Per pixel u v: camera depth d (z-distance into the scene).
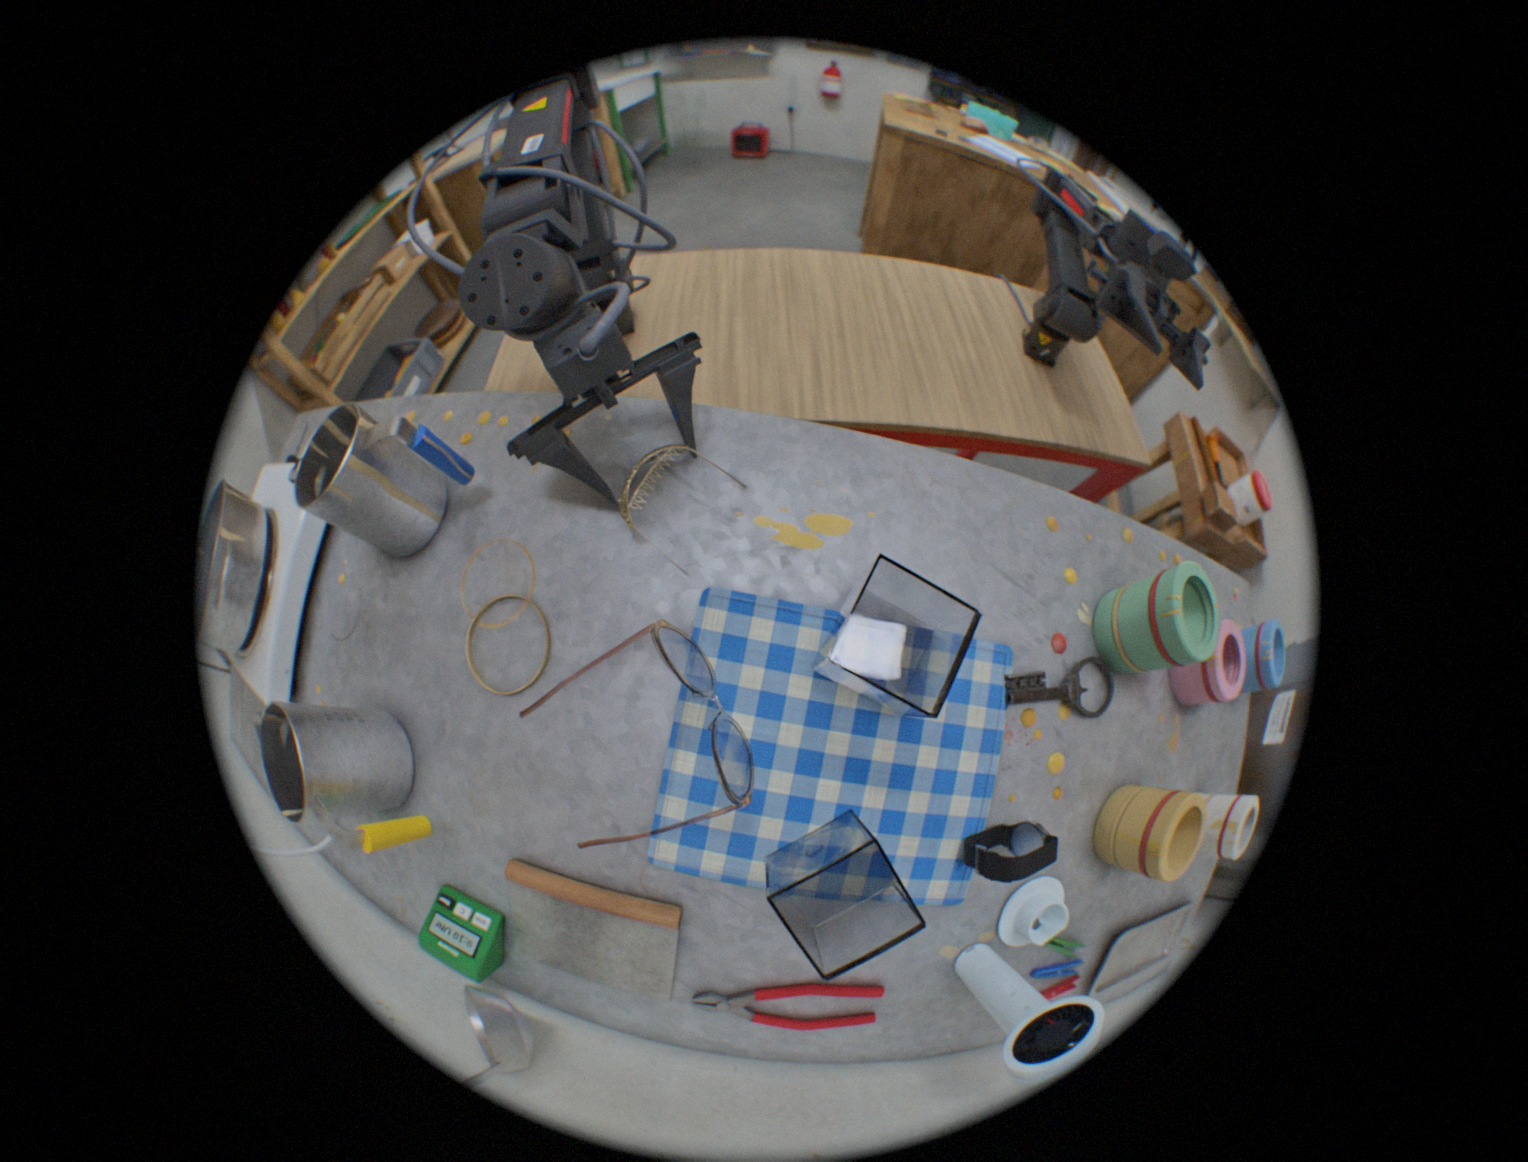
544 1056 0.190
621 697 0.332
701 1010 0.273
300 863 0.232
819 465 0.373
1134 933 0.250
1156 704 0.325
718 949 0.288
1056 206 0.372
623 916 0.278
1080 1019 0.131
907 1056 0.253
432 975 0.226
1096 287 0.874
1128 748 0.317
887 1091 0.202
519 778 0.317
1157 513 1.069
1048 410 0.488
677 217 1.619
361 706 0.326
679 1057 0.245
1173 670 0.322
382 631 0.342
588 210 0.321
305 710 0.209
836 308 0.517
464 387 1.402
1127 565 0.356
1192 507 0.676
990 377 0.496
